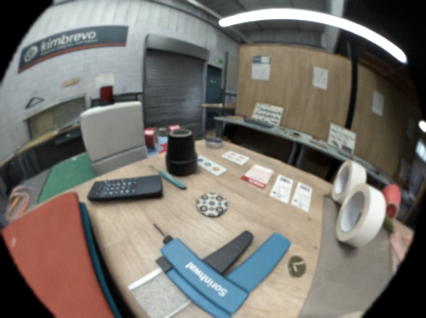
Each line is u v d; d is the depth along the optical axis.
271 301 0.068
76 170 0.399
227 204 0.217
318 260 0.098
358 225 0.073
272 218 0.190
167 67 2.155
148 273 0.100
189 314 0.061
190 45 2.086
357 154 0.884
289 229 0.165
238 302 0.065
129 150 0.359
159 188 0.219
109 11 0.635
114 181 0.218
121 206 0.189
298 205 0.212
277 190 0.258
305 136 1.287
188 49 2.110
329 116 1.095
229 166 0.347
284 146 1.718
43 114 0.669
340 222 0.130
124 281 0.080
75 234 0.074
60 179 0.313
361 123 0.741
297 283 0.079
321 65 0.892
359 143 0.831
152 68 1.933
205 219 0.191
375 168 0.604
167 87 2.371
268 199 0.234
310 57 0.947
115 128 0.294
